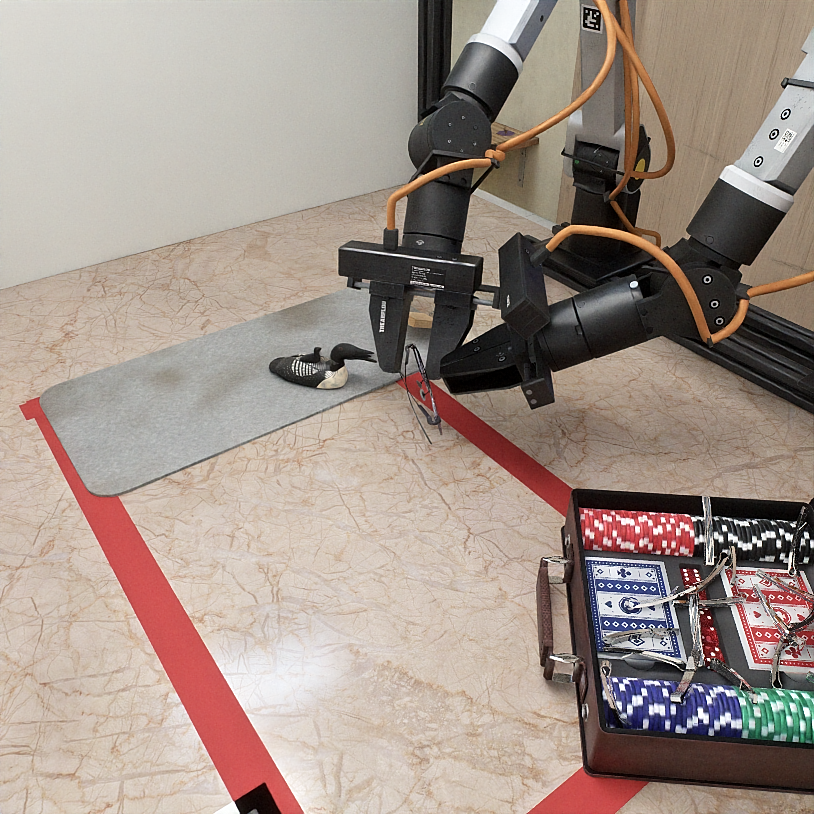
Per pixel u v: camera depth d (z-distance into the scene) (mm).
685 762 451
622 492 608
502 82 667
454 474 699
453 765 475
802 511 572
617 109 857
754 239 556
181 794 459
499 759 478
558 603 578
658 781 464
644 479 694
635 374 834
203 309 952
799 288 1647
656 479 694
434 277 623
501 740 488
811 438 743
